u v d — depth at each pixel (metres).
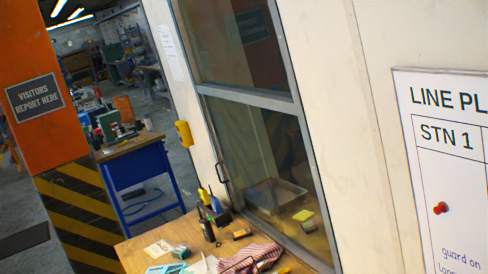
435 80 0.850
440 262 1.026
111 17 15.000
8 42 2.668
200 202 2.515
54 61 2.798
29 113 2.778
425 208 1.010
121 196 5.128
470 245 0.918
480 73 0.752
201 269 1.975
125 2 13.797
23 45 2.707
